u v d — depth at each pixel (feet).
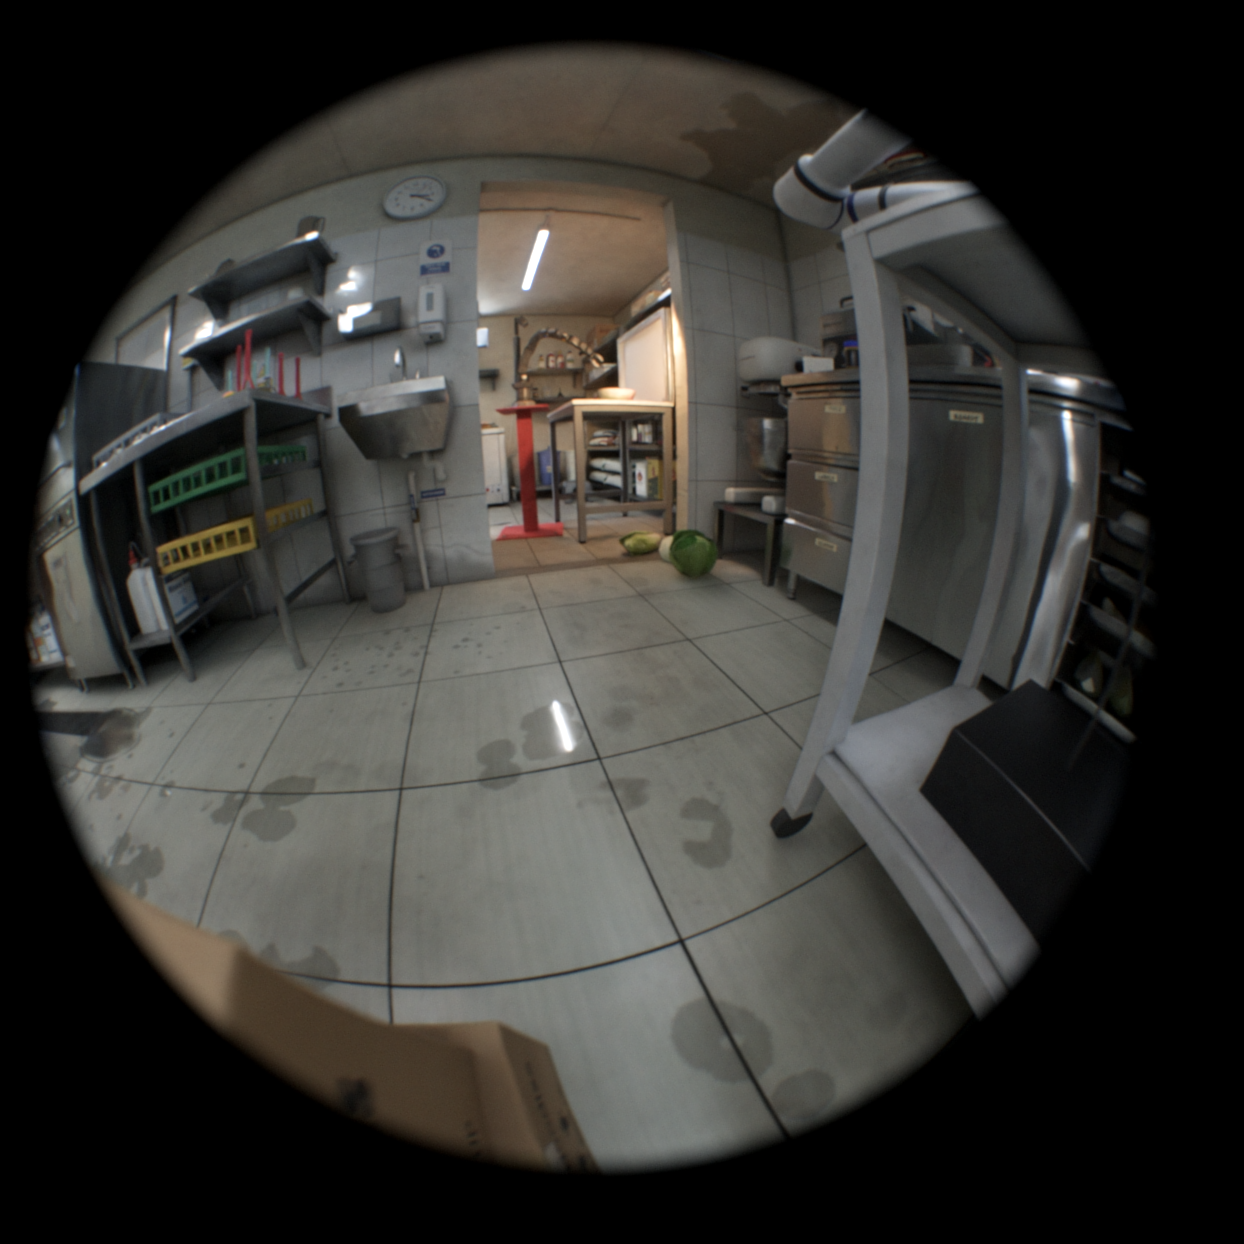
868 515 1.091
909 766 1.200
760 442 4.988
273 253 2.374
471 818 1.975
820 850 1.589
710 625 4.187
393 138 2.029
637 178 3.815
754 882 1.504
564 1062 0.746
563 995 1.049
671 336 6.555
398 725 2.737
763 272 4.974
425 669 3.518
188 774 1.800
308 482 4.587
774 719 2.667
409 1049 0.240
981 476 1.872
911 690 2.722
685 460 6.127
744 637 3.891
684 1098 0.548
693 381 5.559
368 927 1.232
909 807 1.017
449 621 4.544
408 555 5.444
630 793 2.155
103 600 2.140
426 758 2.422
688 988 1.044
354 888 1.423
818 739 1.446
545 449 15.307
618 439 12.217
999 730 0.845
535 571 6.201
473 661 3.653
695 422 5.834
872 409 0.957
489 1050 0.415
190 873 1.071
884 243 0.598
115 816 1.040
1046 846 0.409
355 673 3.430
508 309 12.075
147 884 0.786
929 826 0.907
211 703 2.727
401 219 3.324
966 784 0.832
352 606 5.135
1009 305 0.557
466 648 3.898
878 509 1.038
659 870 1.650
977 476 1.910
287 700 2.931
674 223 4.346
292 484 4.509
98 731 1.719
